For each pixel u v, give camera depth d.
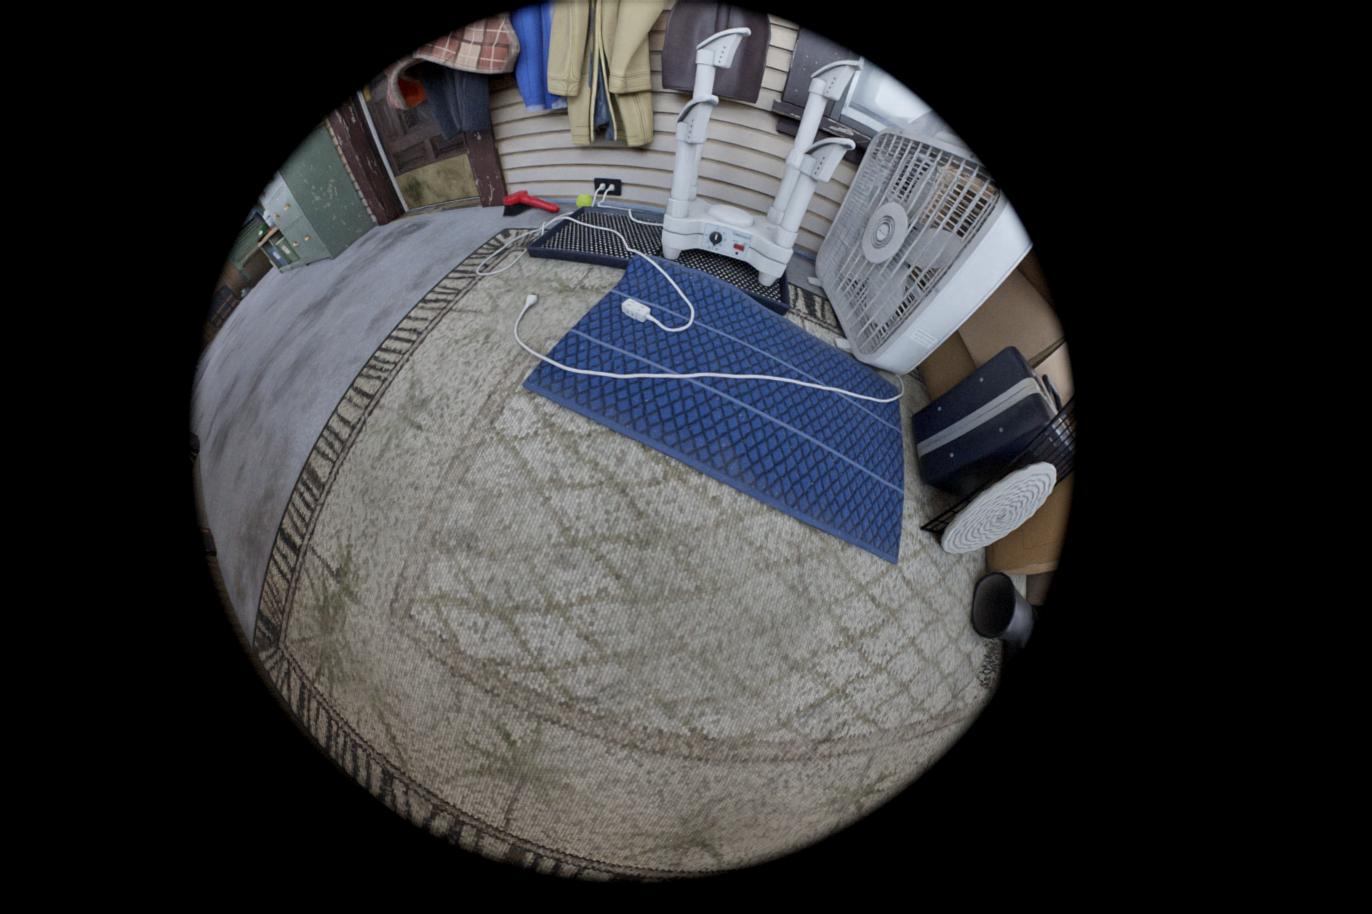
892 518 0.360
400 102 0.282
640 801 0.179
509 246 0.688
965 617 0.257
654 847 0.126
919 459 0.409
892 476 0.396
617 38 0.229
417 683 0.235
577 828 0.145
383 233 0.936
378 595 0.285
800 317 0.580
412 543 0.329
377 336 0.531
